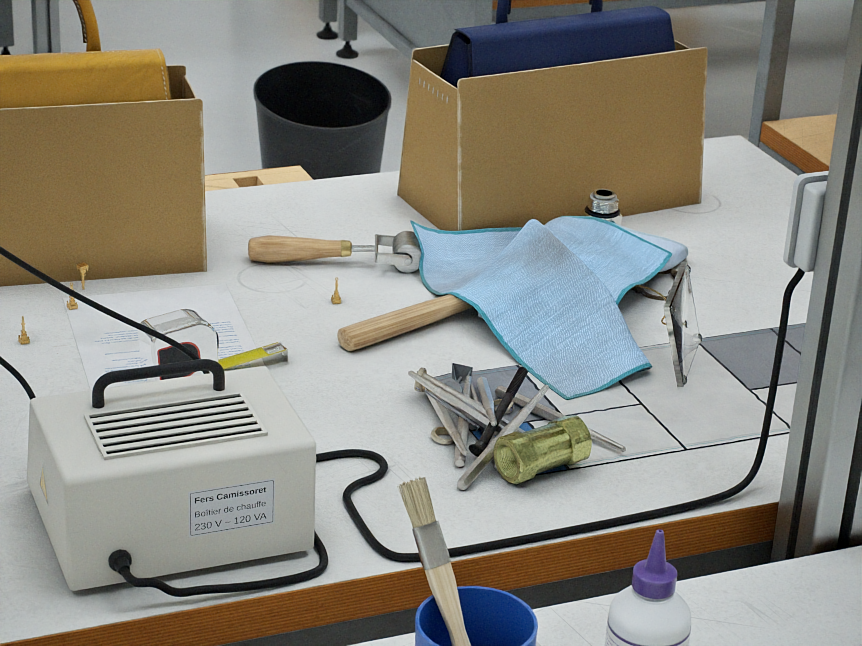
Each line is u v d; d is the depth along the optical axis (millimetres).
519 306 1904
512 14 4540
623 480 1681
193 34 5127
